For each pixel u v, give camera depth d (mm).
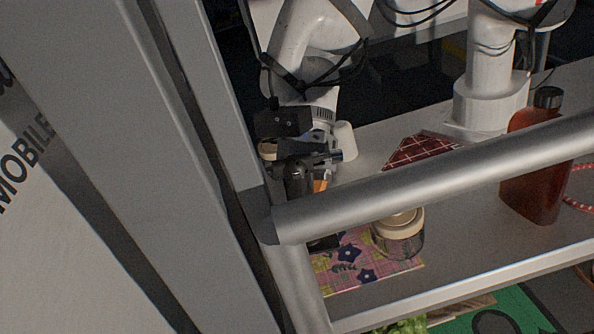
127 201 325
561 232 555
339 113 2537
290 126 471
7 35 237
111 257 551
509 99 701
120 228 605
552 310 946
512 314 957
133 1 266
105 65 259
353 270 583
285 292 377
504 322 949
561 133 333
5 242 379
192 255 376
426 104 1430
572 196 601
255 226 391
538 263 539
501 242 564
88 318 456
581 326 902
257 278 432
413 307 540
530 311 953
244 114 2846
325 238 574
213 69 290
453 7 1071
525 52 634
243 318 451
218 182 375
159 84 275
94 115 277
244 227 451
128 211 331
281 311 555
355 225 337
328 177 547
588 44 2509
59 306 413
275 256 339
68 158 532
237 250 385
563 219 571
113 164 303
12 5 229
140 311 587
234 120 318
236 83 3361
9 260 375
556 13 535
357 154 812
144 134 293
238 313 444
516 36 652
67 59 252
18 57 246
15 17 233
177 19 265
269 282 522
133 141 295
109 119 281
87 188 547
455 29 1133
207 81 295
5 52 243
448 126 792
